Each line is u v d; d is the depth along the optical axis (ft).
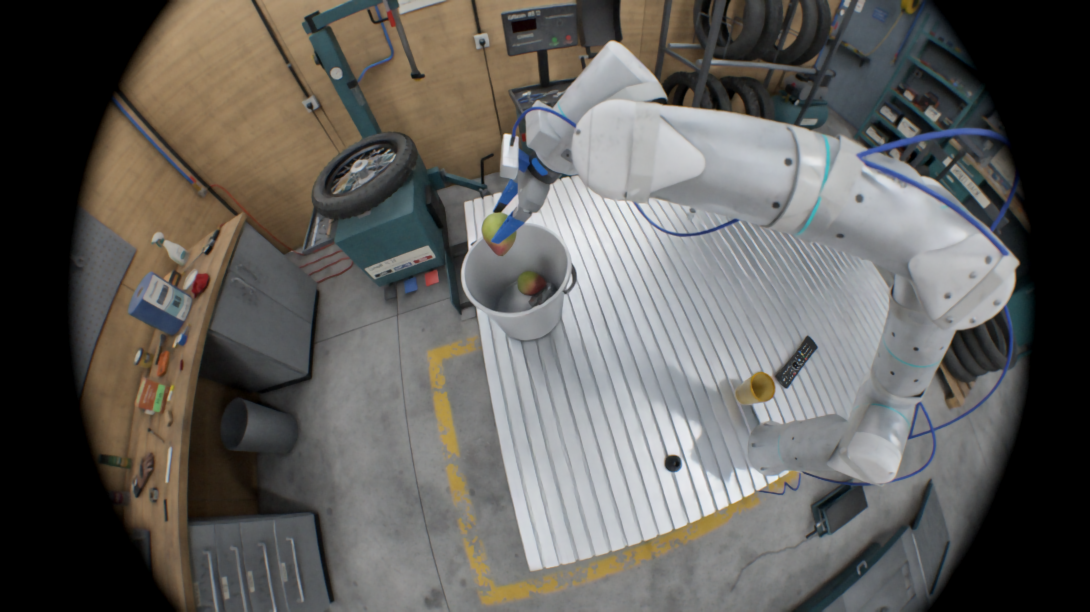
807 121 6.755
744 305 2.878
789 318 2.755
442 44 4.660
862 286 2.839
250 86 3.562
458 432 4.810
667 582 3.390
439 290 6.224
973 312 0.414
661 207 3.629
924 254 0.482
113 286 2.116
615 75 0.995
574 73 6.047
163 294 2.490
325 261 7.008
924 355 0.743
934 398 3.842
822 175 0.584
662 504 2.091
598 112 0.787
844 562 2.902
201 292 3.113
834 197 0.579
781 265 3.079
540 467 2.326
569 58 5.684
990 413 3.140
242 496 3.737
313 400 5.169
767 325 2.746
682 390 2.537
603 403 2.550
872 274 2.906
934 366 0.740
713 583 3.266
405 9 3.806
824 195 0.595
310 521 3.627
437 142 6.594
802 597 2.802
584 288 3.116
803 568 3.062
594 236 3.437
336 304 6.286
